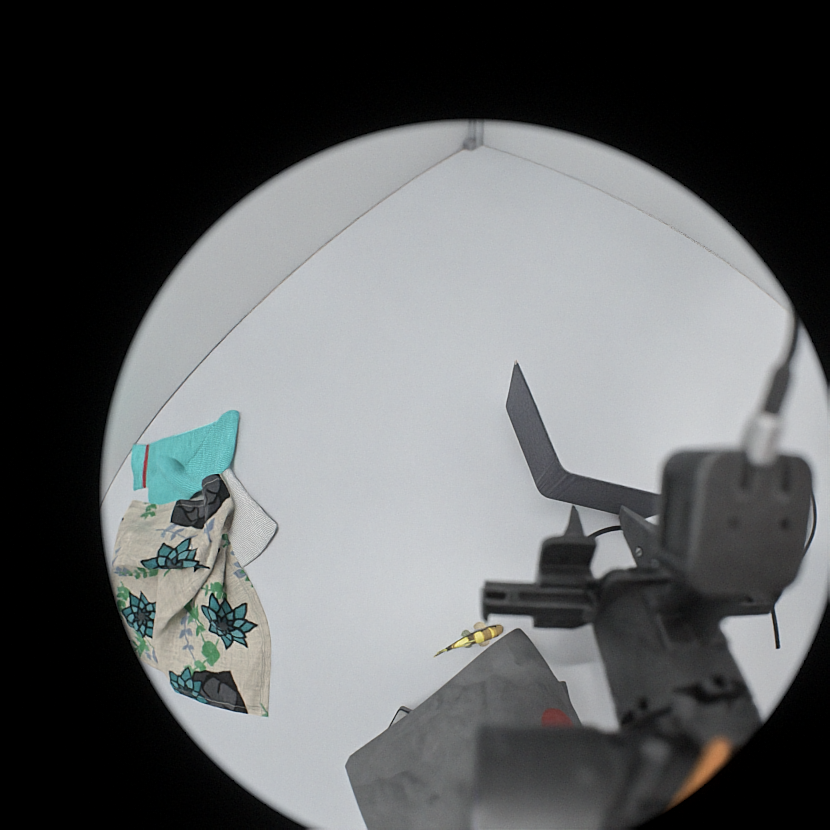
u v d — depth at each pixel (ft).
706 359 1.294
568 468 1.175
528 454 1.126
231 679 0.992
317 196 1.236
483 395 1.244
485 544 1.110
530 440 1.052
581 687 1.000
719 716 0.298
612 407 1.234
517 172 1.597
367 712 0.981
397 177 1.495
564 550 0.552
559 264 1.411
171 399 1.253
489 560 1.097
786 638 1.019
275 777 0.917
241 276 1.212
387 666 1.016
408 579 1.082
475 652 1.028
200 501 1.111
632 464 1.179
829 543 1.101
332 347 1.300
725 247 1.390
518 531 1.120
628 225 1.493
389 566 1.092
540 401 1.239
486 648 1.031
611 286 1.382
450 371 1.270
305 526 1.124
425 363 1.278
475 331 1.315
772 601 0.519
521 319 1.330
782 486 0.298
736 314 1.363
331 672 1.010
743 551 0.300
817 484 1.163
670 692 0.344
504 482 1.162
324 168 1.148
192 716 0.953
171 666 0.950
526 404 0.980
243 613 1.042
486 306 1.347
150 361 1.076
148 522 1.061
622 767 0.265
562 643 1.034
